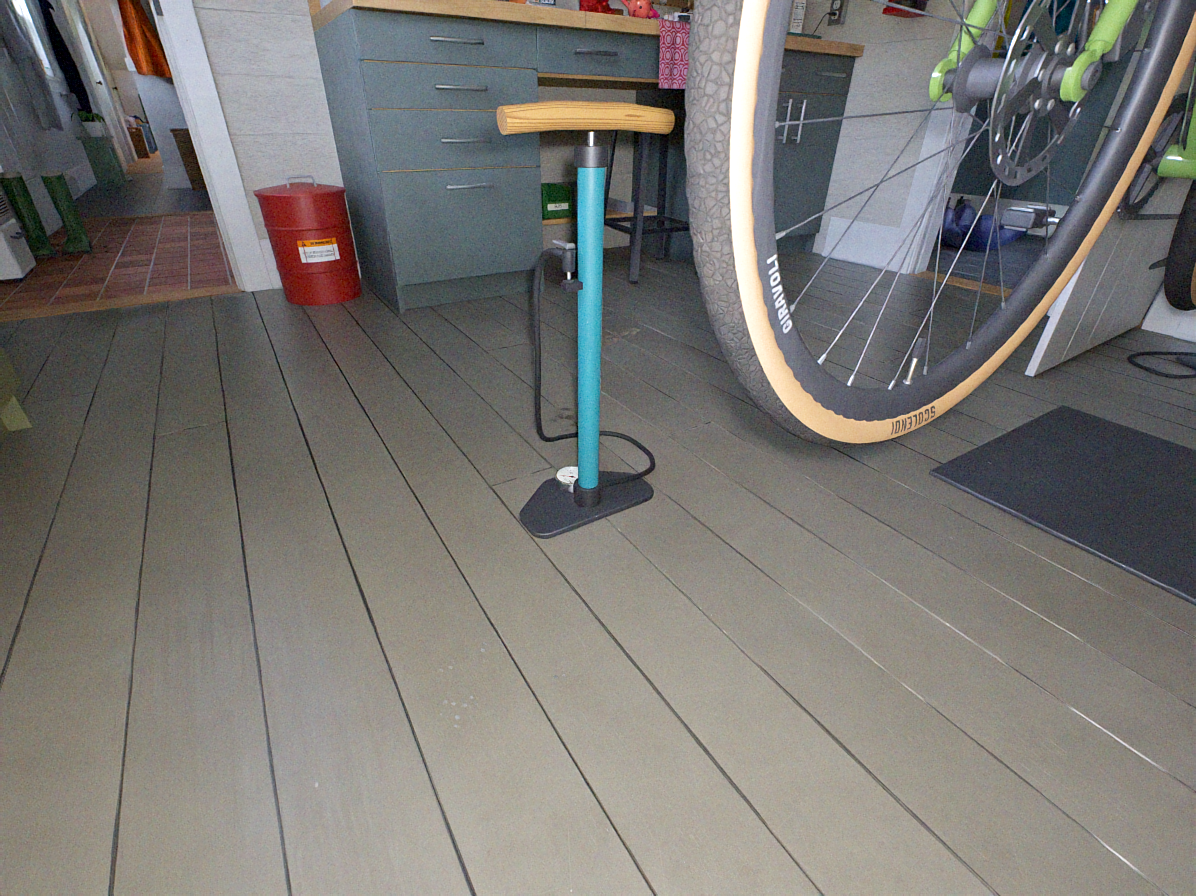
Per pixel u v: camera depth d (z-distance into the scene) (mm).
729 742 641
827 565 899
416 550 918
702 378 1538
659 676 717
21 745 626
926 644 764
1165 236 1689
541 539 946
